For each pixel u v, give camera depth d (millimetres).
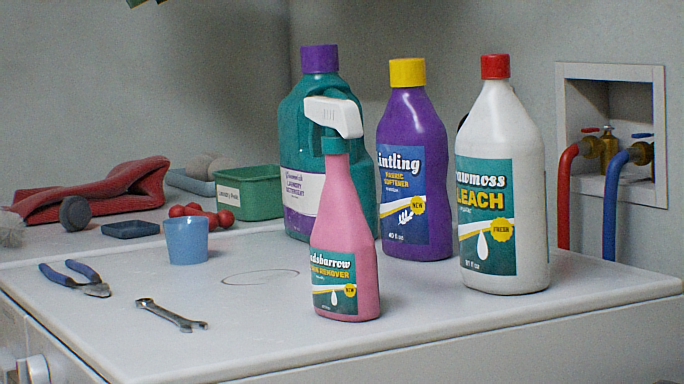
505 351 1483
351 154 1903
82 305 1639
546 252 1558
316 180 1911
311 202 1927
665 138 1817
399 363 1425
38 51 2726
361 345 1402
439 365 1447
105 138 2809
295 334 1432
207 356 1365
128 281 1766
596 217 1988
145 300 1620
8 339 1841
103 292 1671
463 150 1565
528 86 2112
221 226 2113
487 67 1549
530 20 2084
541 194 1542
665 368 1587
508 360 1486
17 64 2711
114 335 1477
